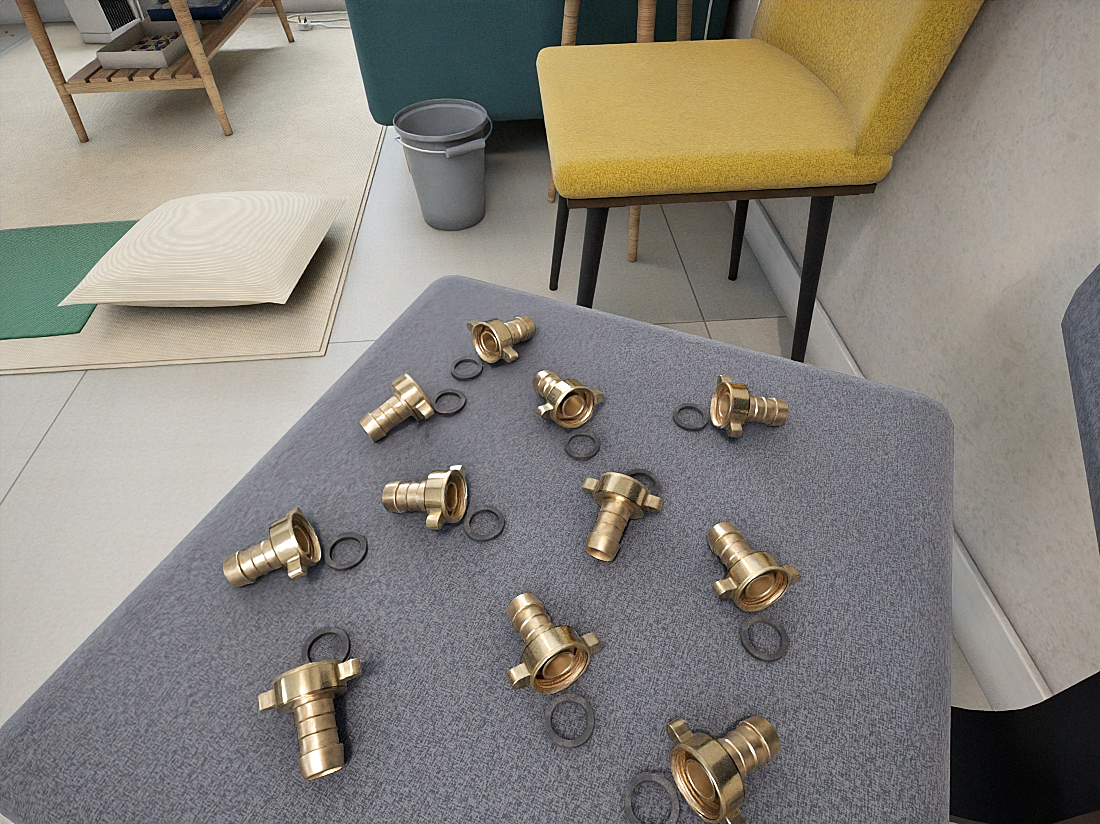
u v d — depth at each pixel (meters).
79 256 1.446
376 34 1.420
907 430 0.419
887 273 0.925
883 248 0.931
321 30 2.597
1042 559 0.672
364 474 0.402
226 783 0.282
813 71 0.918
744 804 0.273
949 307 0.794
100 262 1.254
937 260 0.812
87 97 2.130
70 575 0.892
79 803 0.280
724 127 0.790
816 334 1.138
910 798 0.274
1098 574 0.605
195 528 0.381
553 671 0.304
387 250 1.458
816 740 0.290
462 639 0.326
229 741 0.294
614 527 0.349
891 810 0.271
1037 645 0.686
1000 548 0.732
